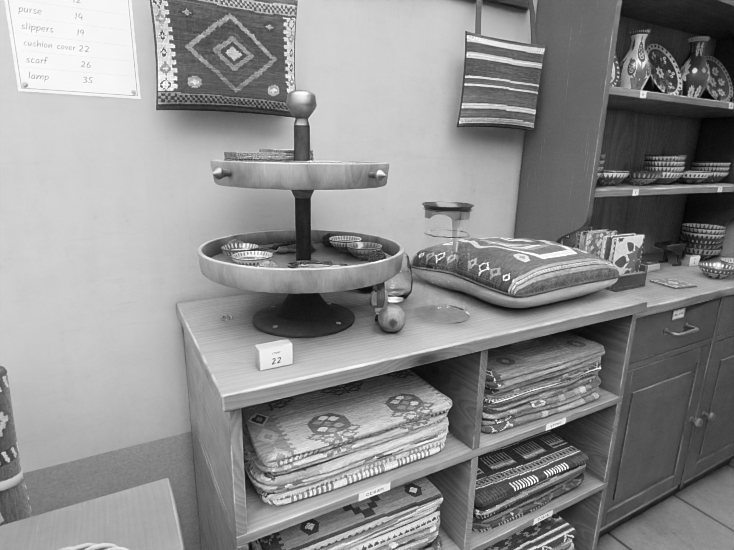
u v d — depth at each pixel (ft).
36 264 3.129
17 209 3.012
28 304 3.159
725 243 6.447
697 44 5.297
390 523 3.198
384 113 4.115
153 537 1.861
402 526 3.292
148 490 2.118
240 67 3.197
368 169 2.688
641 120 5.775
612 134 5.573
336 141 3.958
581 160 4.380
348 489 2.899
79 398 3.446
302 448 2.685
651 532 5.269
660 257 6.246
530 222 4.985
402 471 3.073
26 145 2.960
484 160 4.780
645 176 5.156
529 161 4.913
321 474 2.767
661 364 4.656
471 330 3.142
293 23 3.332
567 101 4.446
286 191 3.847
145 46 3.146
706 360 5.110
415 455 3.157
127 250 3.376
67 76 2.978
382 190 4.282
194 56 3.047
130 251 3.387
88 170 3.150
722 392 5.514
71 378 3.390
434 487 3.474
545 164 4.740
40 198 3.058
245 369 2.518
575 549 4.659
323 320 3.140
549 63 4.577
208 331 3.040
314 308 3.157
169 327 3.642
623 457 4.725
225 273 2.638
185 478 3.993
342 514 3.195
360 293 3.931
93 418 3.525
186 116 3.363
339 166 2.555
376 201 4.278
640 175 5.168
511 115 4.472
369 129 4.080
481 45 4.117
